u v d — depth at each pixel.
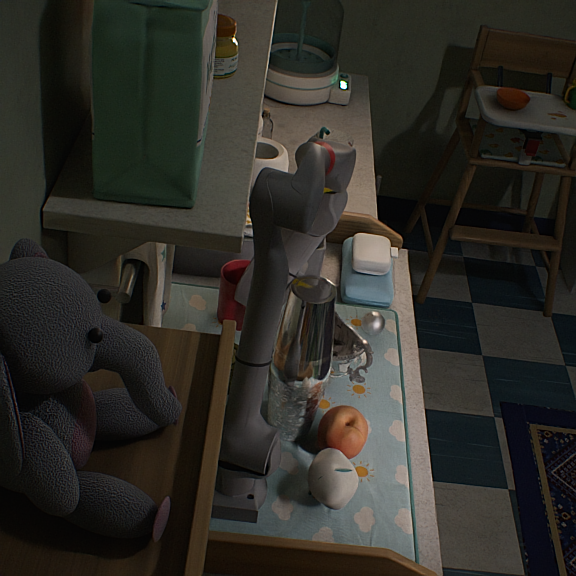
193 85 0.820
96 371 0.738
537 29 3.170
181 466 0.674
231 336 0.771
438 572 1.271
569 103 2.910
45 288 0.529
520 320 3.271
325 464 1.260
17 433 0.522
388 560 1.191
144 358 0.574
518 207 3.638
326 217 1.292
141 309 1.291
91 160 0.955
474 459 2.688
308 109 2.353
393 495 1.329
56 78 0.873
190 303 1.599
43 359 0.526
